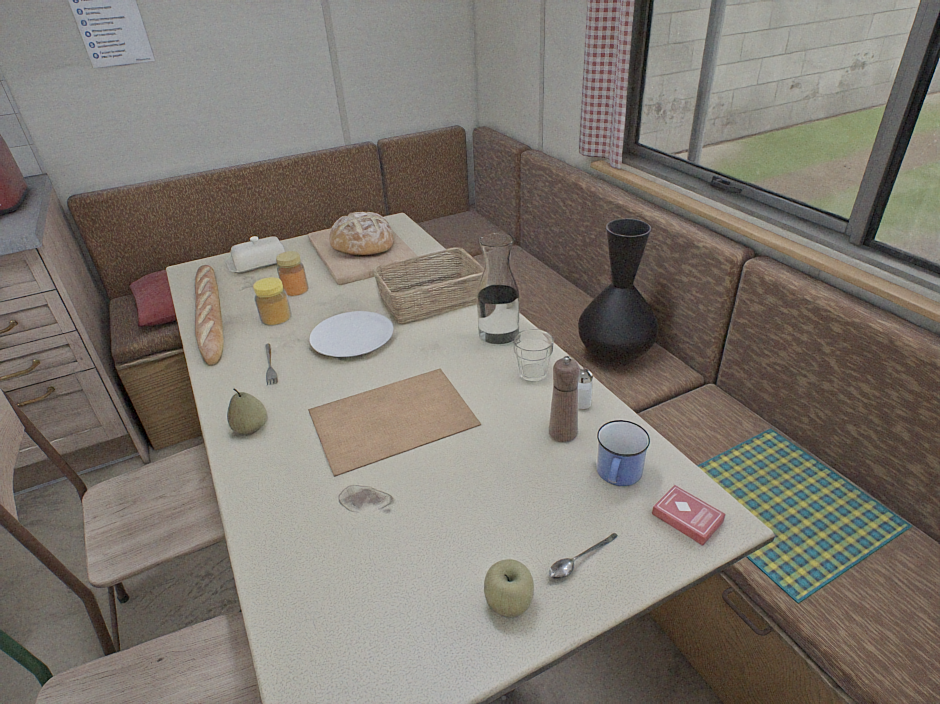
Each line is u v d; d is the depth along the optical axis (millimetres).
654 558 937
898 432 1306
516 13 2244
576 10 1946
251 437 1204
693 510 986
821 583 1207
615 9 1771
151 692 1087
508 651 828
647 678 1515
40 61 1960
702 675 1506
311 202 2508
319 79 2370
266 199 2418
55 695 1090
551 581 913
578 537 975
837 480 1422
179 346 2118
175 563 1857
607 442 1100
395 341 1463
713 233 1669
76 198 2133
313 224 2558
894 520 1322
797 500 1379
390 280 1624
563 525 996
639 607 873
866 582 1208
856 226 1372
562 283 2258
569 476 1083
